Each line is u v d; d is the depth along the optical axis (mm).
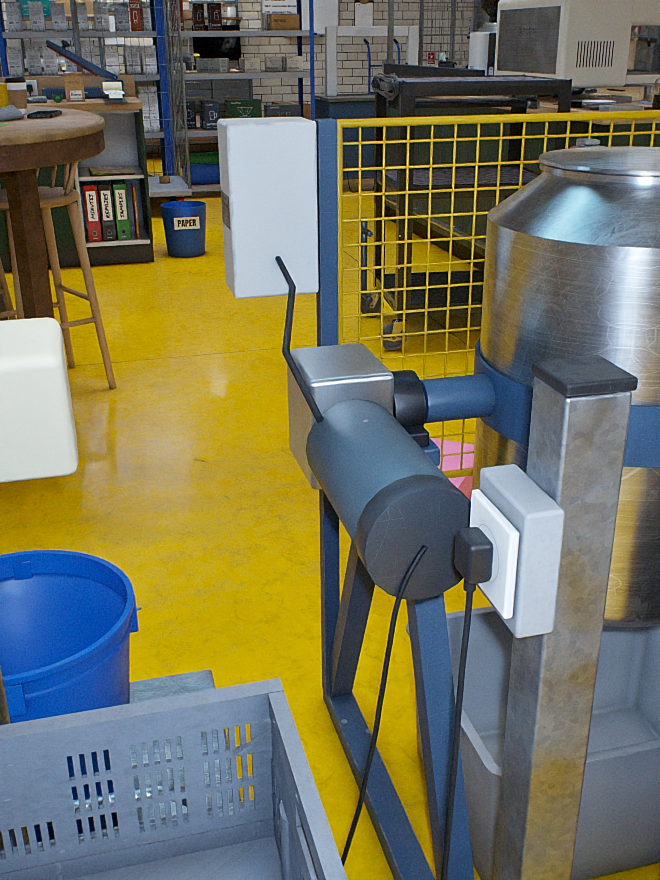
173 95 7288
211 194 7930
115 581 1457
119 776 926
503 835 972
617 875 1468
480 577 798
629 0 4222
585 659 849
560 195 1156
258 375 3660
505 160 4772
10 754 884
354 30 7693
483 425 1321
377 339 4084
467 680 1707
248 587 2246
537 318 1163
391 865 1468
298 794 813
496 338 1245
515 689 899
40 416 884
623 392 751
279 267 1416
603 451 766
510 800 942
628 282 1084
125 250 5476
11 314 3501
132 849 965
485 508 805
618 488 784
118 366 3774
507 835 961
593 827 1405
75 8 6890
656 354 1108
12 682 1209
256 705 936
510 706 916
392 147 6459
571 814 923
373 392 1160
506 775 946
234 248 1422
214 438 3086
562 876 955
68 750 899
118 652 1339
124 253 5481
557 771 895
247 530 2507
